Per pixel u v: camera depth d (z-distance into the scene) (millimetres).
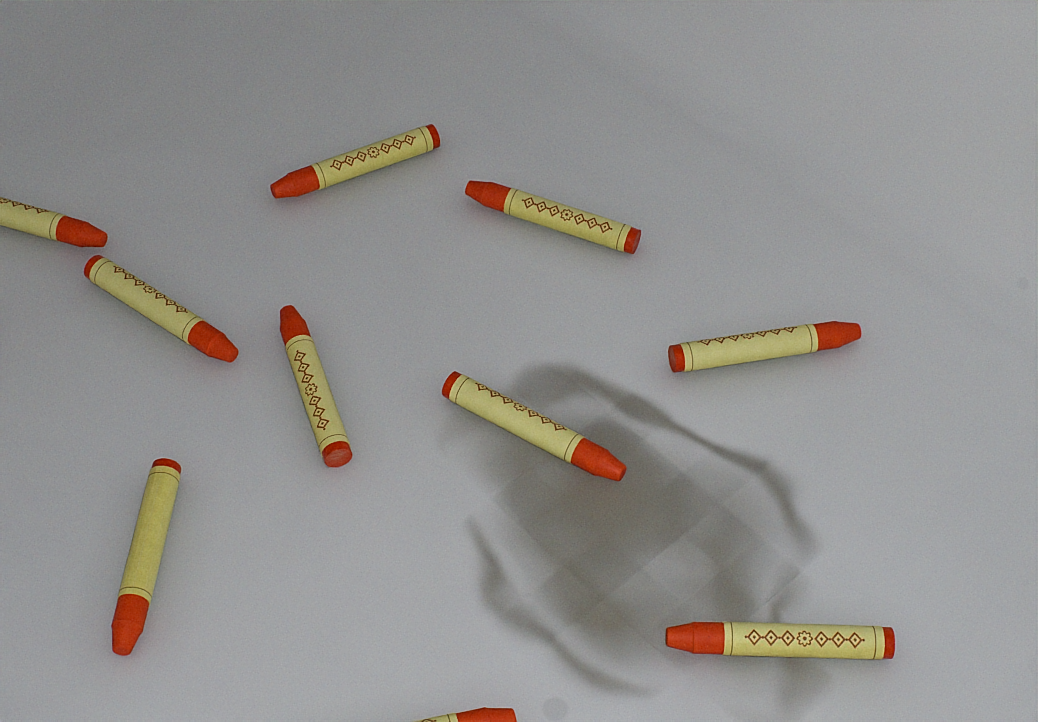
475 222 794
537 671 638
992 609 659
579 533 678
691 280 771
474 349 743
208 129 831
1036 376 728
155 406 717
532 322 754
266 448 704
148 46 868
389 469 698
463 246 784
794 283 769
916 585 666
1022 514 688
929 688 636
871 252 773
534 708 627
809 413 722
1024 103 711
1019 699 634
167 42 871
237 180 808
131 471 694
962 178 746
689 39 829
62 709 620
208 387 725
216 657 638
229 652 639
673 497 692
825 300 762
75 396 720
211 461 699
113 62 859
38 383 723
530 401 724
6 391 720
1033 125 712
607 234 776
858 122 776
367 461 701
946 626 654
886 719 628
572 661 640
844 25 764
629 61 851
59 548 668
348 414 717
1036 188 721
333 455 691
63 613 648
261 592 657
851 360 740
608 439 711
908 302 757
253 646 641
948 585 666
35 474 692
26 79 847
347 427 712
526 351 742
